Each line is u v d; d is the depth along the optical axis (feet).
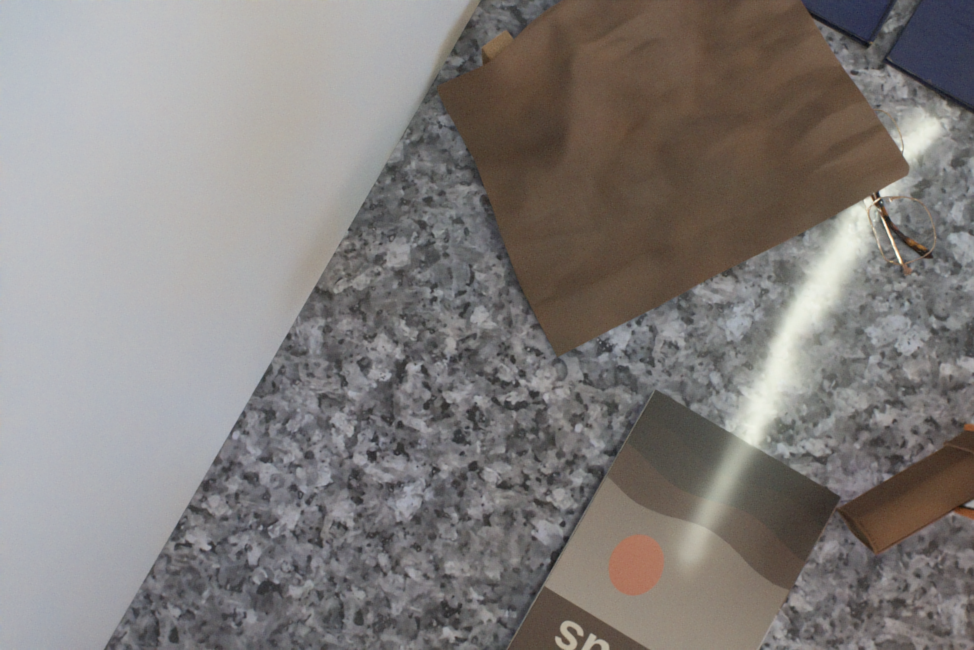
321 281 2.691
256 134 1.764
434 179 2.714
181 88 1.419
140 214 1.504
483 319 2.669
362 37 2.018
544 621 2.531
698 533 2.545
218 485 2.639
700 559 2.538
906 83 2.710
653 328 2.655
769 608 2.521
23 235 1.235
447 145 2.723
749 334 2.647
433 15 2.410
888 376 2.626
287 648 2.589
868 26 2.693
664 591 2.532
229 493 2.636
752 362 2.639
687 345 2.648
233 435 2.652
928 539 2.578
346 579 2.604
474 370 2.655
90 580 2.195
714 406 2.629
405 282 2.685
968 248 2.657
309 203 2.262
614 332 2.656
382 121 2.473
